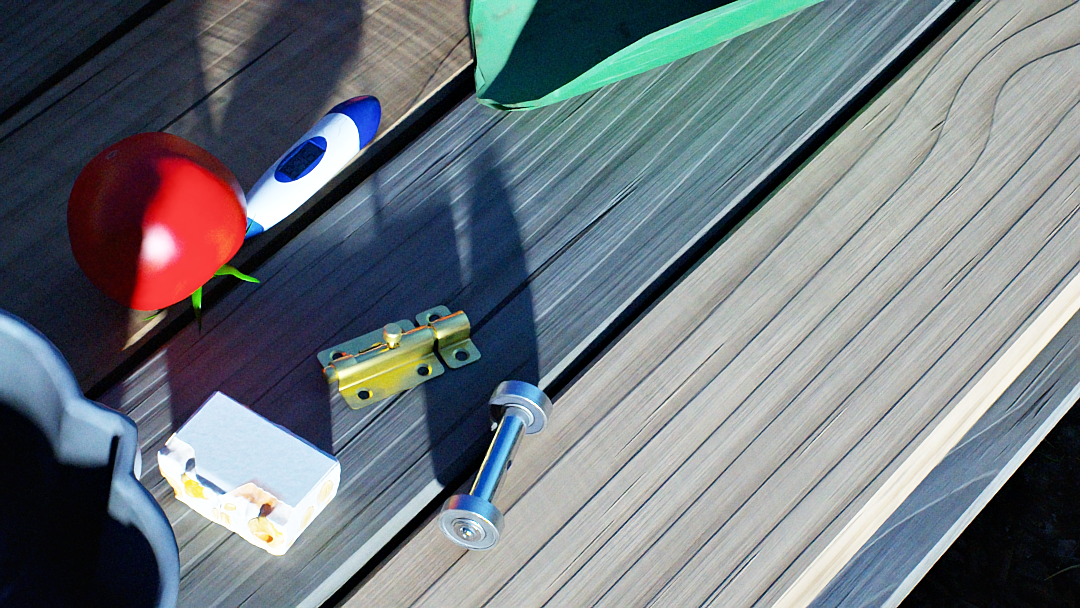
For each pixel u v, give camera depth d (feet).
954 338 3.251
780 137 3.450
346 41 3.510
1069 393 5.536
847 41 3.576
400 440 3.084
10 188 3.292
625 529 3.033
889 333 3.247
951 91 3.533
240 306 3.195
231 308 3.192
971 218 3.385
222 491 2.935
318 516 3.006
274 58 3.478
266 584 2.941
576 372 3.209
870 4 3.627
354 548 2.981
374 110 3.351
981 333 3.260
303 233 3.281
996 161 3.455
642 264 3.289
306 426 3.087
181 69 3.451
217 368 3.131
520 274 3.263
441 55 3.507
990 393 3.242
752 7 3.354
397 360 3.140
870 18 3.609
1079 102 3.539
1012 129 3.496
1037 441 5.472
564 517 3.039
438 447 3.082
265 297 3.207
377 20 3.540
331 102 3.435
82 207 3.049
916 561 5.217
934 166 3.440
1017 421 5.478
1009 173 3.443
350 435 3.083
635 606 2.969
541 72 3.483
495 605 2.958
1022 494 6.416
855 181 3.410
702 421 3.137
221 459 2.960
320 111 3.423
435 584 2.971
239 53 3.479
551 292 3.248
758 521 3.052
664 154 3.413
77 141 3.353
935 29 3.643
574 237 3.309
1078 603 6.223
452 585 2.971
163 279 3.041
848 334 3.240
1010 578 6.254
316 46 3.499
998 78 3.556
